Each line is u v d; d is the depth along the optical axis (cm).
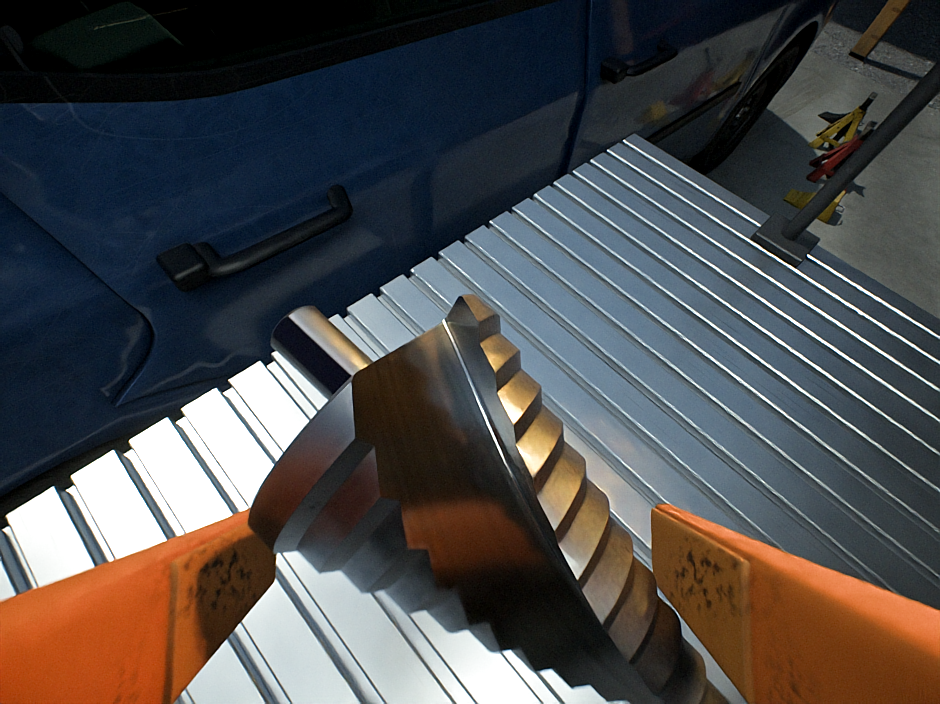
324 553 6.6
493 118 74.8
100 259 46.4
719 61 127.3
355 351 8.9
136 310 51.6
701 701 7.5
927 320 49.2
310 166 57.3
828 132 233.3
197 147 48.1
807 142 241.5
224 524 7.6
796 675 5.2
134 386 55.9
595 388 39.6
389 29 55.9
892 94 287.0
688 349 44.3
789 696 5.4
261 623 27.6
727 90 148.7
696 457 37.1
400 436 6.6
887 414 41.7
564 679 7.7
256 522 6.8
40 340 46.3
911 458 39.4
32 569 27.7
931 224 213.2
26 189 40.5
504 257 46.9
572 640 7.6
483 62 68.9
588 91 87.8
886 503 36.8
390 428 6.5
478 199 85.3
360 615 28.4
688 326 44.7
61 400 51.3
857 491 37.1
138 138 44.3
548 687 27.8
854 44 327.5
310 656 27.0
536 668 7.5
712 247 51.6
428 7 67.5
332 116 56.6
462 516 7.0
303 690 26.1
